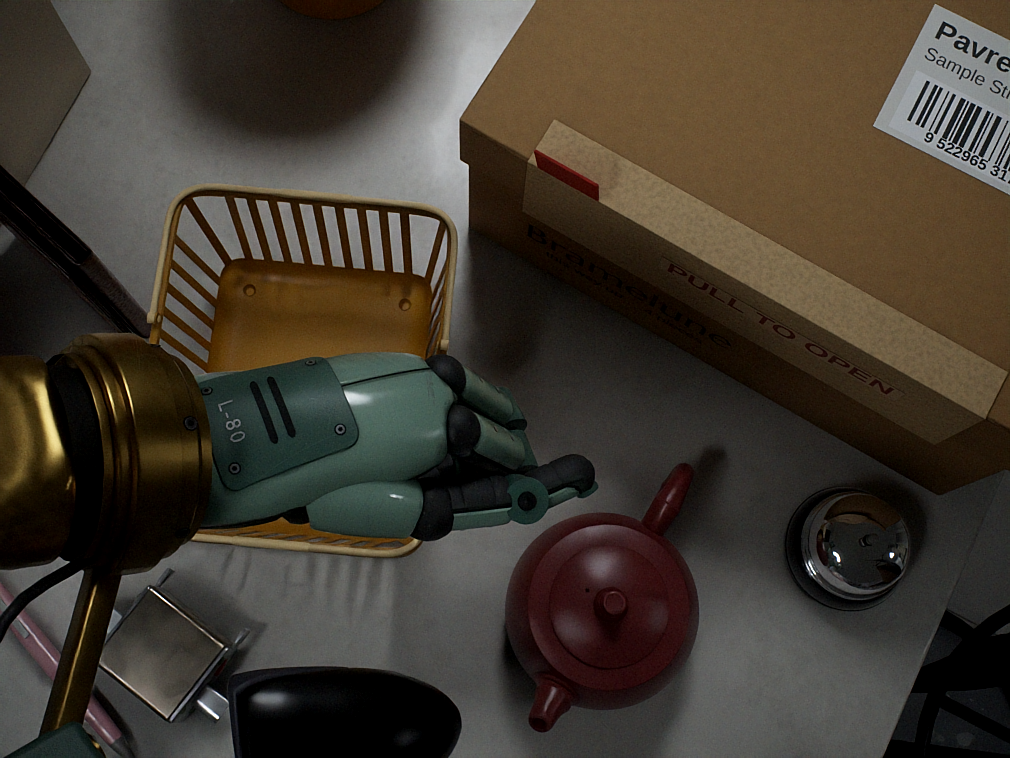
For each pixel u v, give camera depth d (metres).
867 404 0.583
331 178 0.698
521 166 0.561
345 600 0.644
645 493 0.662
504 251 0.691
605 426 0.670
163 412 0.324
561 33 0.564
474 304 0.683
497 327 0.681
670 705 0.637
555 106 0.555
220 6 0.720
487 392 0.395
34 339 0.671
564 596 0.582
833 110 0.559
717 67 0.562
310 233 0.690
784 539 0.655
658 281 0.589
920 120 0.559
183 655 0.607
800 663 0.644
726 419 0.673
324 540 0.592
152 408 0.322
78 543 0.328
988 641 1.174
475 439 0.372
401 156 0.702
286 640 0.638
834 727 0.637
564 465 0.388
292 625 0.640
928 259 0.544
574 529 0.597
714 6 0.569
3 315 0.674
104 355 0.331
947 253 0.545
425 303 0.675
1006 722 1.509
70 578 0.642
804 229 0.545
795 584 0.653
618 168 0.547
